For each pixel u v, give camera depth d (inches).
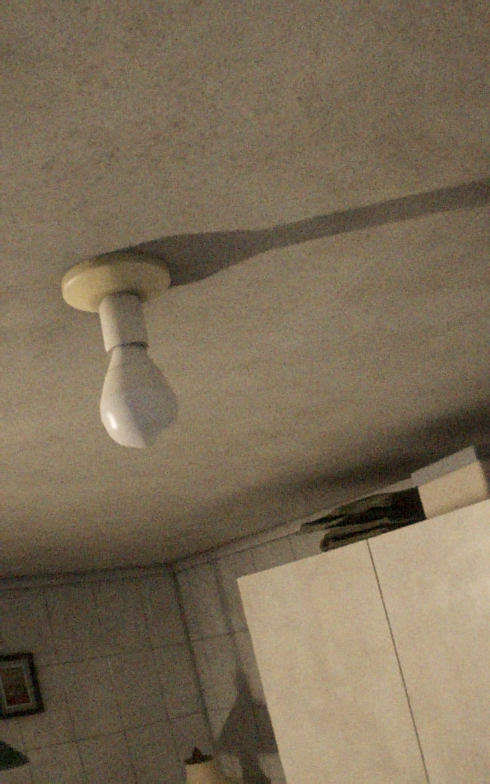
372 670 63.98
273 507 88.47
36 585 106.54
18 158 20.29
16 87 17.56
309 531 71.95
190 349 36.83
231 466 63.01
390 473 83.65
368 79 20.27
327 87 20.31
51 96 18.22
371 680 63.96
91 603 111.47
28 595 105.56
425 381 51.13
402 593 62.37
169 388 26.41
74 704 102.61
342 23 17.88
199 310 32.81
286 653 71.67
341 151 23.54
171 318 32.97
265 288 32.13
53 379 36.62
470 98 21.92
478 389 56.49
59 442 46.65
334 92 20.58
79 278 26.71
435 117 22.62
